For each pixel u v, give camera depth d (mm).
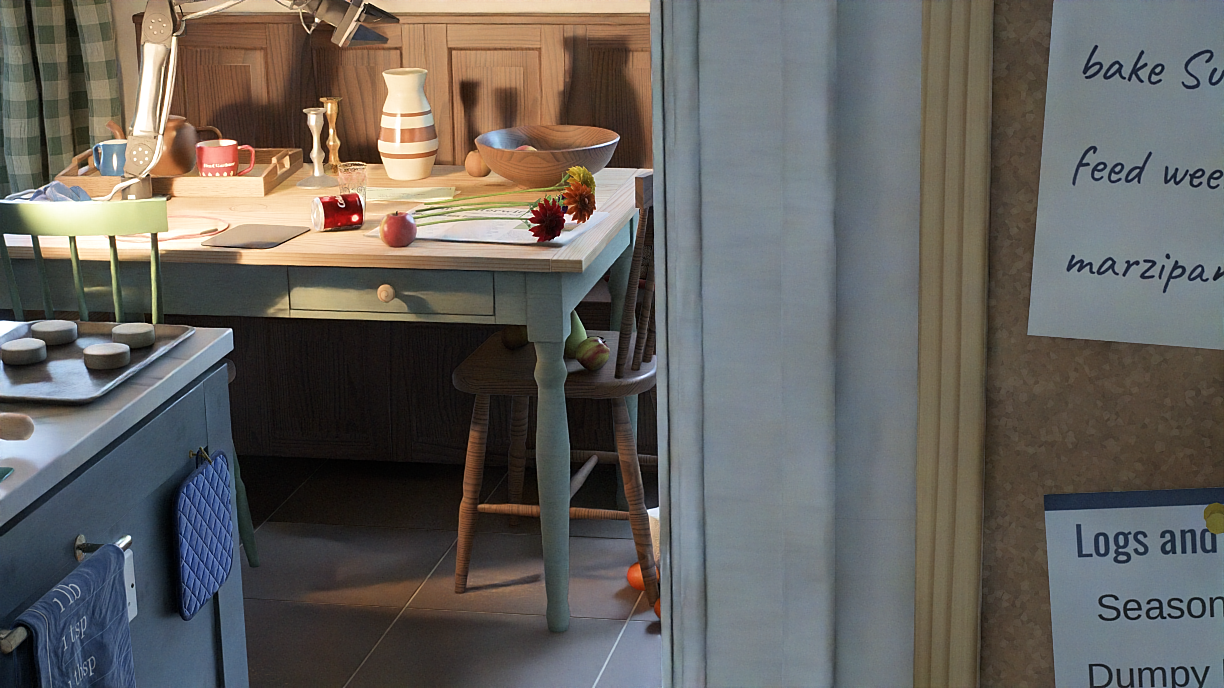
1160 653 840
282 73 5640
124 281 4491
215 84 5683
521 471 5030
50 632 2478
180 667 3025
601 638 4476
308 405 5401
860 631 873
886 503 858
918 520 840
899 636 870
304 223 4592
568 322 4375
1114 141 796
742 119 819
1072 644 846
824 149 809
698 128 822
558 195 4797
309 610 4647
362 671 4347
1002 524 841
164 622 2967
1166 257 802
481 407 4647
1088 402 823
